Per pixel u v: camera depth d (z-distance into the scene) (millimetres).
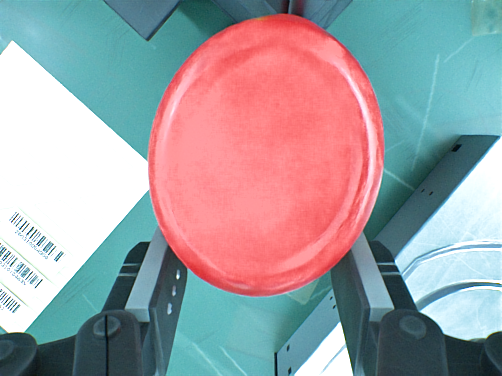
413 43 233
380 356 78
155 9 173
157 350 97
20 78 245
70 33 241
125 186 250
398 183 242
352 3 232
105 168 249
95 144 248
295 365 222
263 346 257
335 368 216
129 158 248
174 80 92
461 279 208
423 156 240
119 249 254
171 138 91
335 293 124
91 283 258
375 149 90
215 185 93
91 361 78
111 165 248
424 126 238
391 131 239
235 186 92
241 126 91
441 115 237
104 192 251
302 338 238
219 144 92
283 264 93
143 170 248
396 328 84
